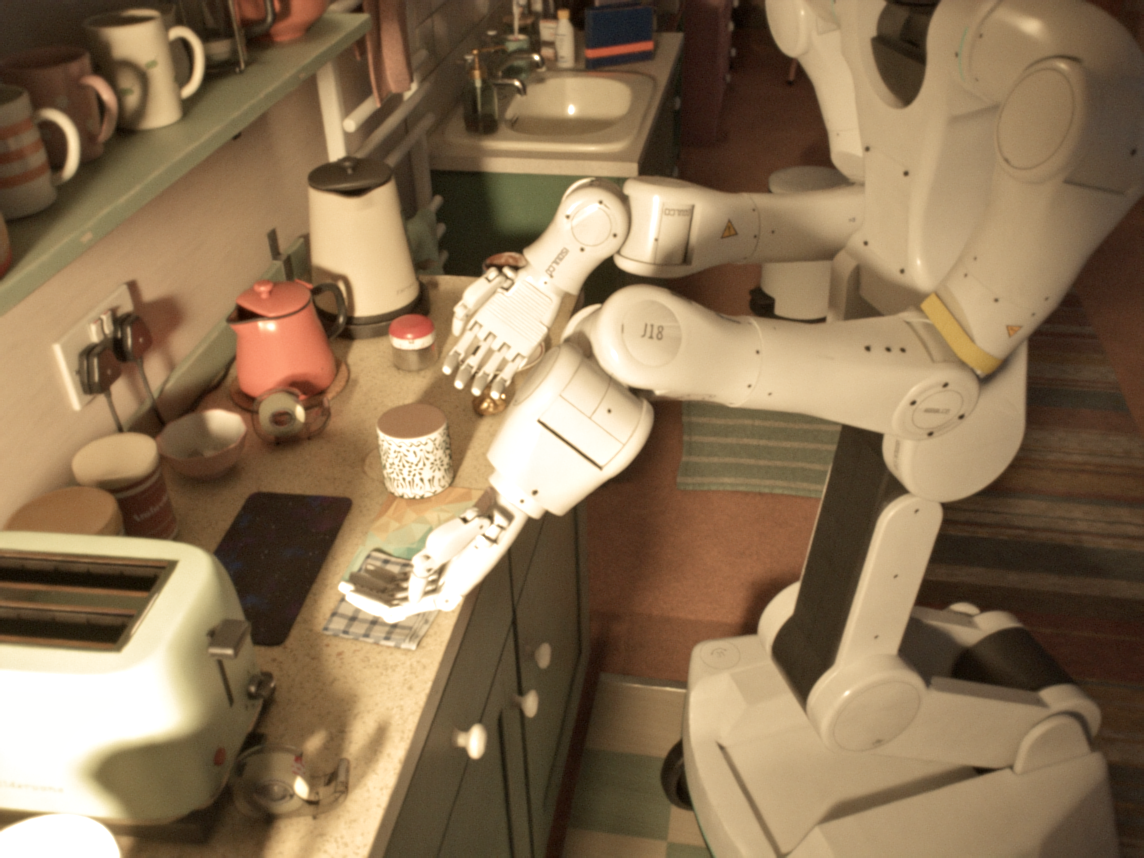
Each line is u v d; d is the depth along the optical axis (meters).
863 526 1.306
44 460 1.208
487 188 2.367
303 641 1.103
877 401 0.963
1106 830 1.610
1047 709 1.539
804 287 3.394
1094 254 3.824
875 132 1.098
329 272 1.592
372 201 1.544
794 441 2.912
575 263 1.163
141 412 1.366
